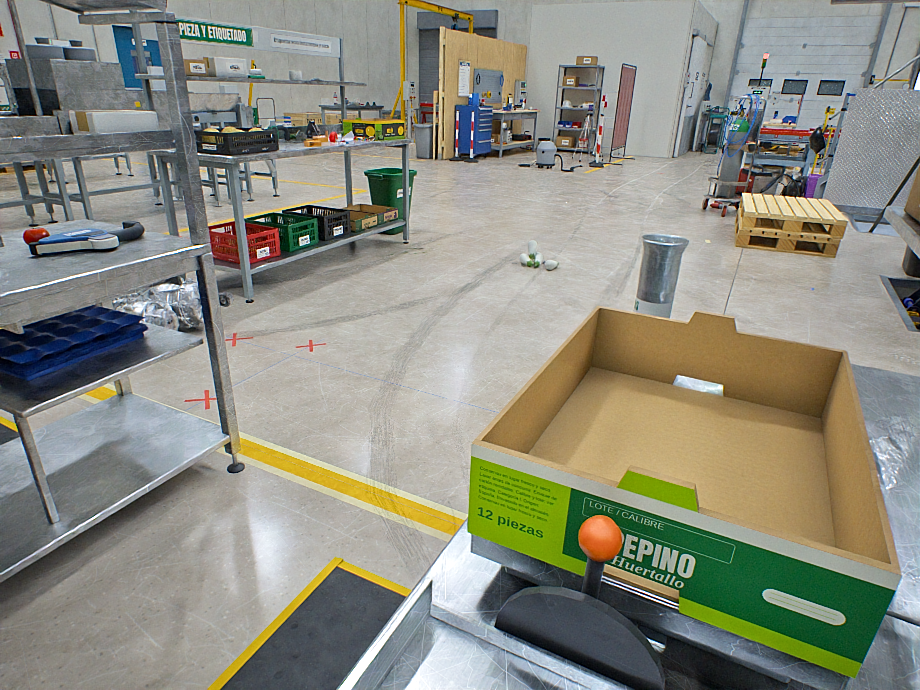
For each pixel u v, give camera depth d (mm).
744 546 405
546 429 679
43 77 4679
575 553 476
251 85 6335
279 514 1827
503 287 4008
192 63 3388
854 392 590
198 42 3569
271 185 7748
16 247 1604
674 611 460
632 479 427
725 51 15102
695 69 12526
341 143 4007
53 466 1773
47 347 1605
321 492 1932
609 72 12730
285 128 4165
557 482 459
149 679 1312
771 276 4450
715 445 658
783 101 14851
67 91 4727
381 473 2037
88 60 4990
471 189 7930
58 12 9944
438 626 472
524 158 11829
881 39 13628
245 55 13507
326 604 1504
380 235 5311
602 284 4138
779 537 391
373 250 4816
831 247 5015
